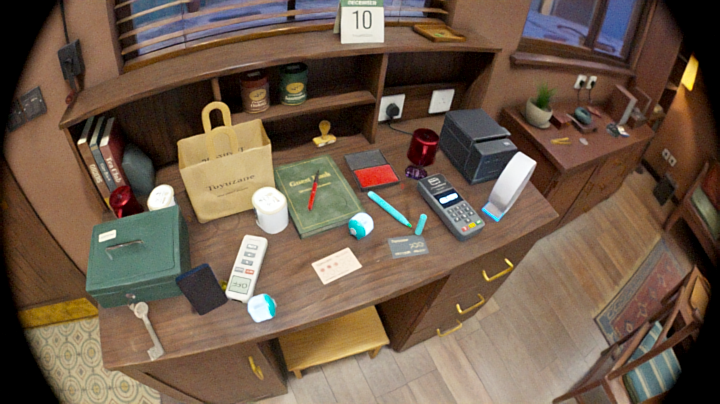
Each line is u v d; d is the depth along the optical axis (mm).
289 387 1194
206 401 893
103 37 525
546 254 1778
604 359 1153
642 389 747
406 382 1256
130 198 670
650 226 2052
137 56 680
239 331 582
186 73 612
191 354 534
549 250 1800
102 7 469
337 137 1004
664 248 1884
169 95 732
